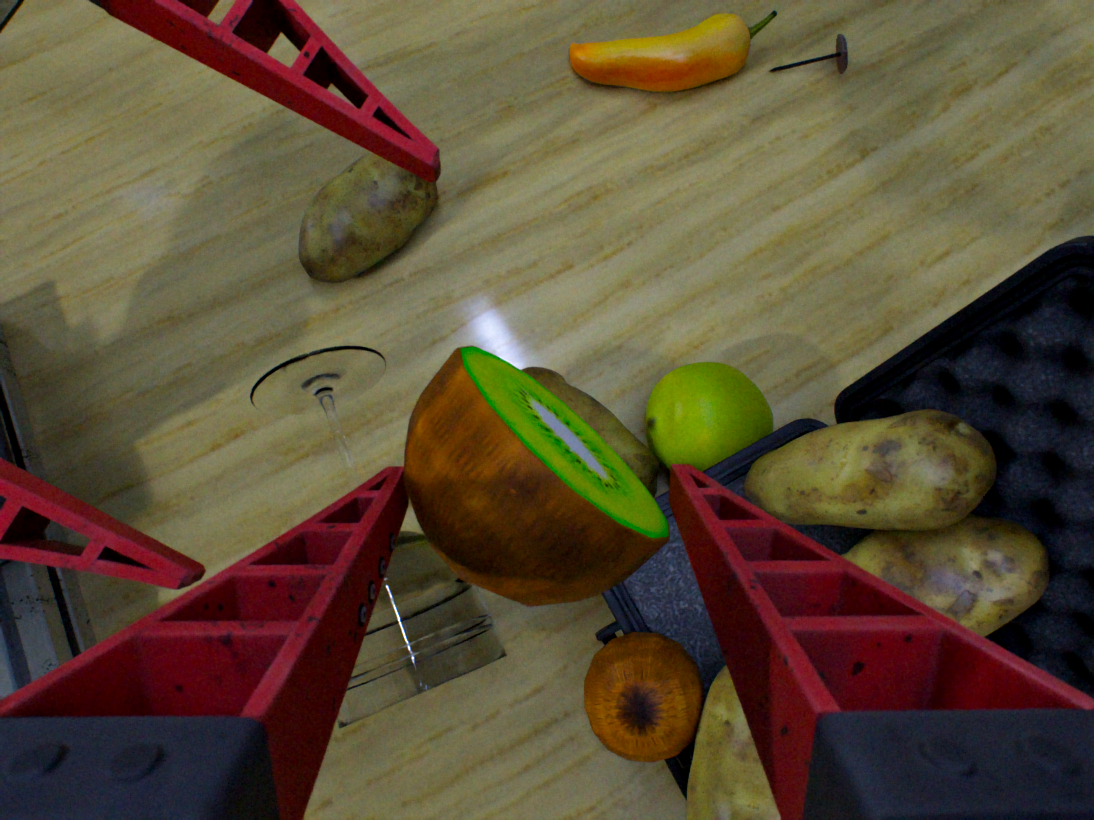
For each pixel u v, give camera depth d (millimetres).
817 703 71
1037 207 465
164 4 137
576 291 467
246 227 493
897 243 464
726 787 279
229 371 466
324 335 469
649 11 521
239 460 450
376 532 120
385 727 404
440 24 528
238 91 523
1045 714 70
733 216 475
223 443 453
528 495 117
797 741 76
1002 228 462
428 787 395
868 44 504
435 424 127
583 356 455
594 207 482
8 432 446
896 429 279
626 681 307
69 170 513
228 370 466
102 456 455
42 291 489
